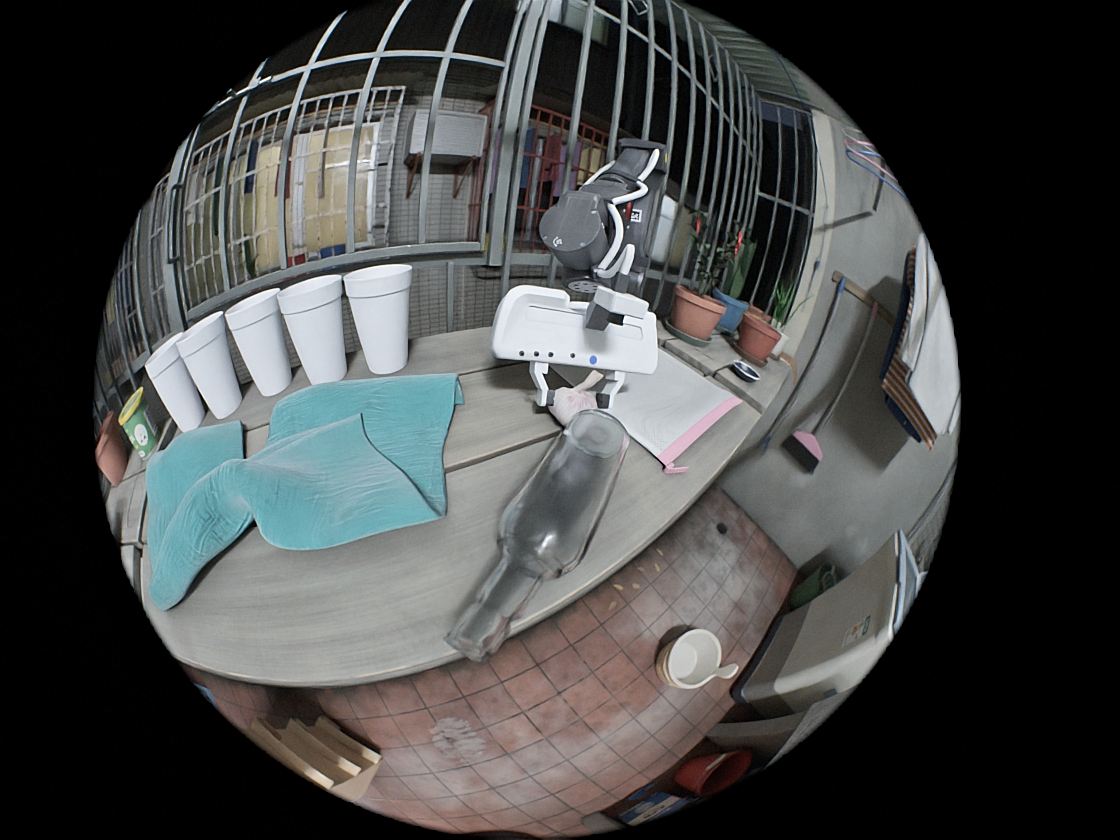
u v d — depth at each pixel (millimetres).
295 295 216
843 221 367
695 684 472
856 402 605
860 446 587
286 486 152
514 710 526
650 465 276
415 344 433
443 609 145
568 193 203
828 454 785
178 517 64
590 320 256
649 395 392
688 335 616
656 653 707
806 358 855
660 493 245
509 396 345
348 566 151
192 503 82
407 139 1266
